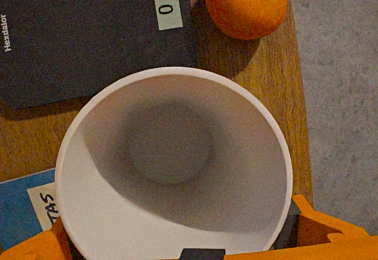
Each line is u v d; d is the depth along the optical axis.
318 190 1.309
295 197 0.130
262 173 0.130
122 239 0.130
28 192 0.356
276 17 0.289
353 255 0.078
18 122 0.353
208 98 0.140
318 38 1.211
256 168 0.136
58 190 0.102
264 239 0.113
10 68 0.326
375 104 1.266
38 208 0.359
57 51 0.327
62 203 0.103
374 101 1.264
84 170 0.125
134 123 0.205
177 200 0.186
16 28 0.320
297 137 0.375
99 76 0.334
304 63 1.223
